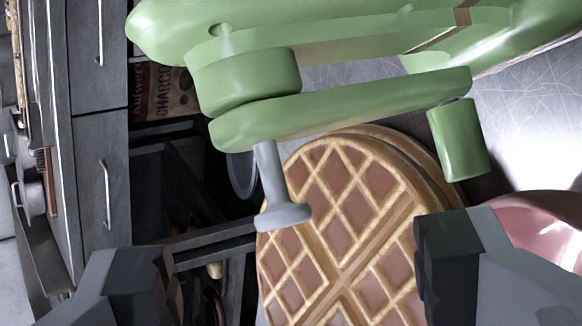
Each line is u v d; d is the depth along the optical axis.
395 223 0.347
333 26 0.204
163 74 1.903
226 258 2.077
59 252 1.947
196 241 1.976
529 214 0.281
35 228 2.024
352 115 0.210
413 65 0.297
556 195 0.236
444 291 0.109
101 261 0.117
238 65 0.191
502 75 0.309
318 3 0.192
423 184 0.333
